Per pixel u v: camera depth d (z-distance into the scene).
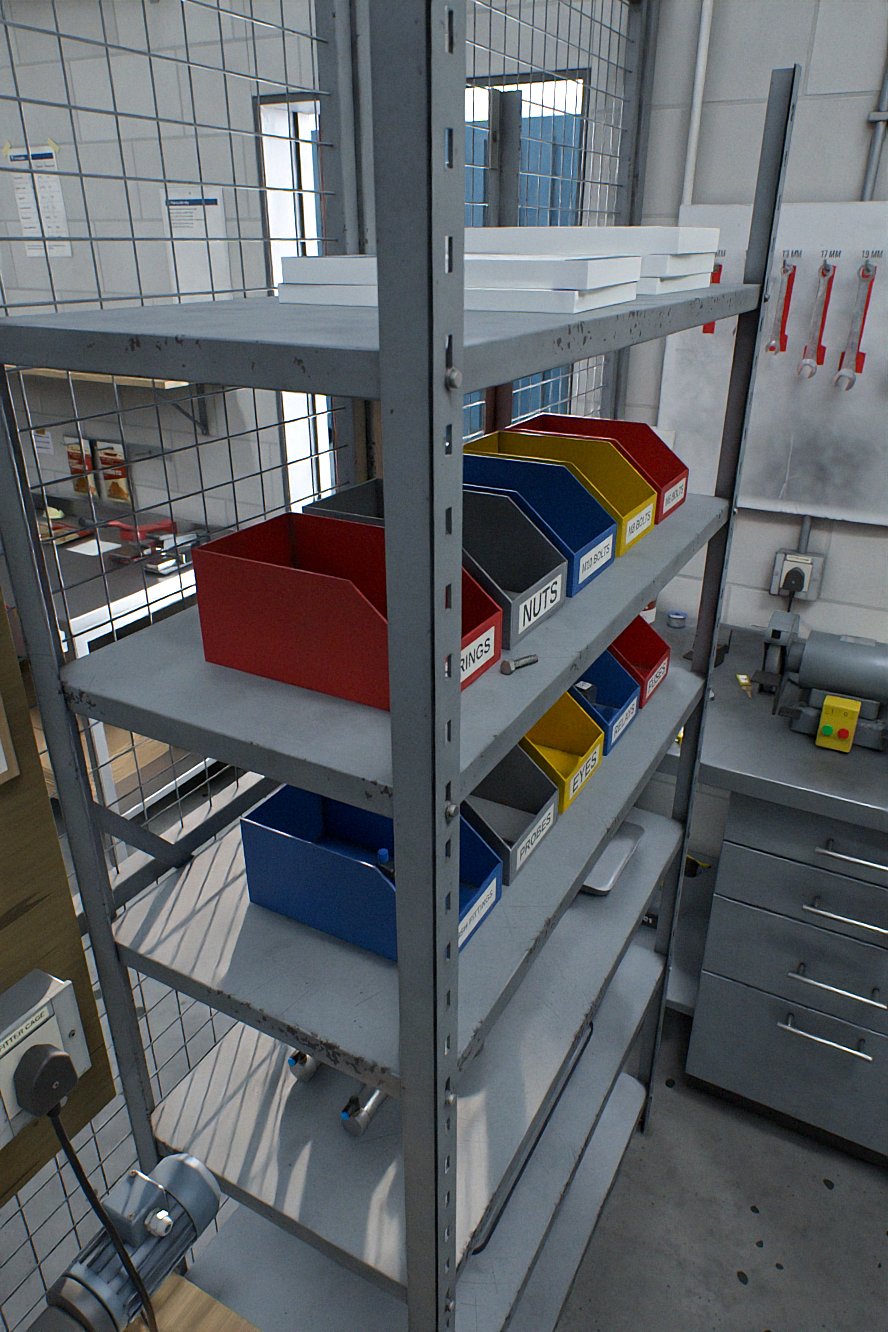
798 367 1.847
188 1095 1.107
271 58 2.228
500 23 1.947
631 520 1.120
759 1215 1.787
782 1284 1.670
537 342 0.623
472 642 0.777
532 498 1.113
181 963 0.898
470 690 0.783
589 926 1.379
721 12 1.750
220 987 0.869
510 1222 1.288
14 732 0.727
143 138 2.497
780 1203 1.809
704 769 1.624
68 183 2.684
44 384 3.064
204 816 1.100
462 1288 1.208
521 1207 1.308
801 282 1.828
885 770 1.600
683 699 1.414
